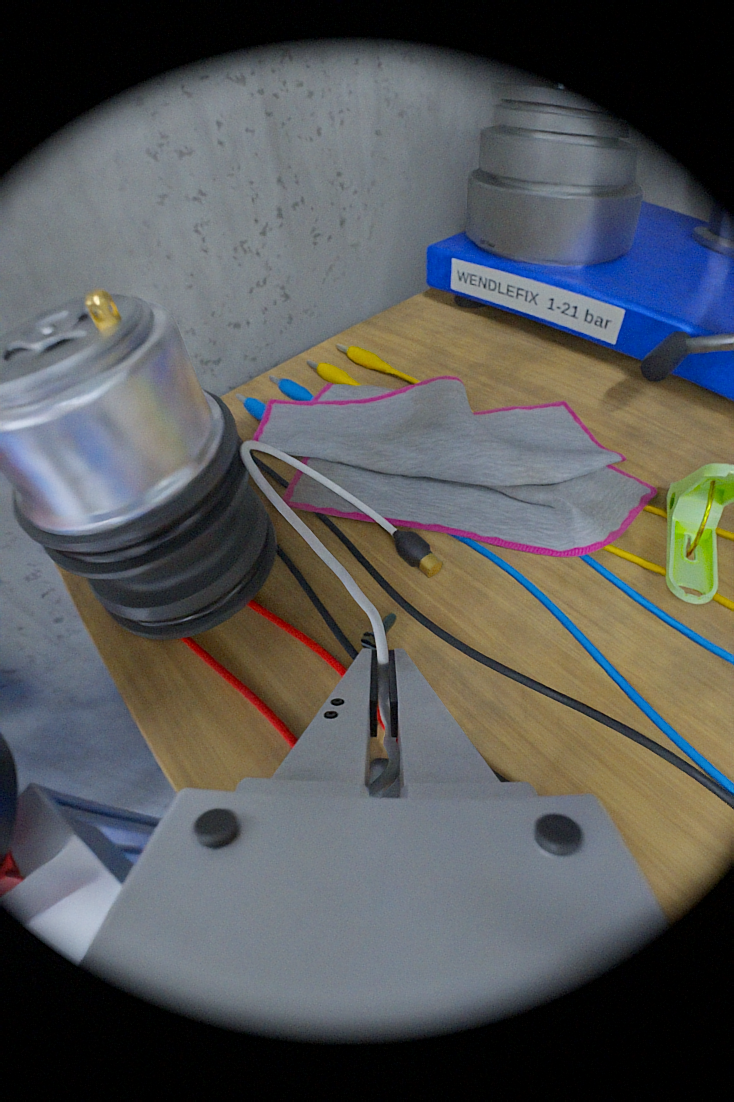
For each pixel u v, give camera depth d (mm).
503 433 243
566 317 286
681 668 161
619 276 274
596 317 270
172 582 177
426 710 109
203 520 159
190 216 265
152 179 237
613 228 265
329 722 105
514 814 56
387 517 220
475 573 199
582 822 53
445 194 393
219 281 305
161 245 264
